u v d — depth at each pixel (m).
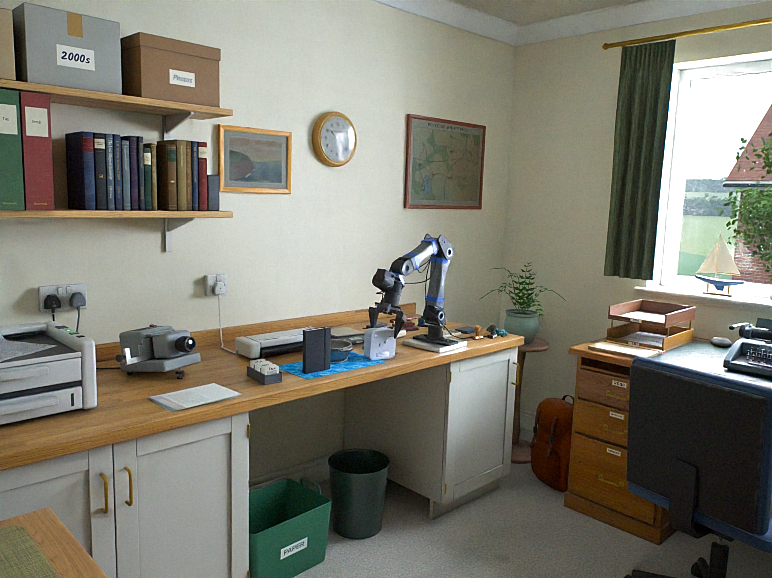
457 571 2.346
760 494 1.726
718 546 2.062
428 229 3.373
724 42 2.890
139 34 1.984
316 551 2.341
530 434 3.748
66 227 2.129
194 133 2.401
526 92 3.662
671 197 3.274
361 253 3.064
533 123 3.645
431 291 2.601
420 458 2.737
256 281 2.672
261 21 2.538
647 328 3.088
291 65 2.660
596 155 3.381
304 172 2.773
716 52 2.917
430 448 2.689
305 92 2.725
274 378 2.044
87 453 1.603
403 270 2.409
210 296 2.500
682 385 1.839
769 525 1.830
